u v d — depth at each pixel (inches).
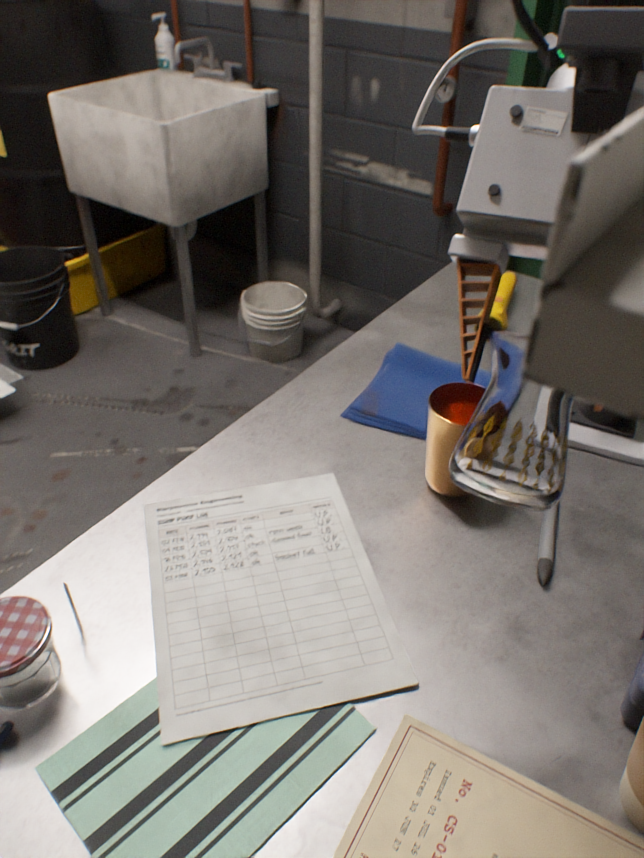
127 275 117.37
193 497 29.81
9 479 81.99
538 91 13.42
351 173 95.15
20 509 78.13
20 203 104.24
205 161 88.82
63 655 23.74
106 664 23.50
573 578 26.68
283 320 97.61
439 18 77.66
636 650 24.20
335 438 33.19
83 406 93.49
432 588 26.21
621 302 4.71
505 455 13.61
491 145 13.67
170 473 31.08
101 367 100.99
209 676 22.97
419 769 20.82
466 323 14.85
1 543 74.12
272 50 92.63
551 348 5.15
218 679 22.88
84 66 97.25
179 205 88.09
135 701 22.33
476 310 43.32
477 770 20.82
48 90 95.16
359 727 21.74
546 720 22.13
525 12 12.92
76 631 24.51
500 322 39.29
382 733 21.72
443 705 22.49
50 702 22.39
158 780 20.38
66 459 84.94
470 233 14.43
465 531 28.54
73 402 94.09
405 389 36.02
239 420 34.19
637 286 4.89
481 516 29.22
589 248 5.39
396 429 33.57
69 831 19.37
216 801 19.94
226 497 29.84
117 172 90.53
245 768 20.69
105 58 102.06
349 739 21.43
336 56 87.52
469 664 23.68
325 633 24.37
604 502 29.98
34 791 20.20
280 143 99.74
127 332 108.85
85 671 23.28
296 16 87.99
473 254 14.30
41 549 73.53
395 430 33.50
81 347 105.21
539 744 21.51
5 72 92.62
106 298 110.97
